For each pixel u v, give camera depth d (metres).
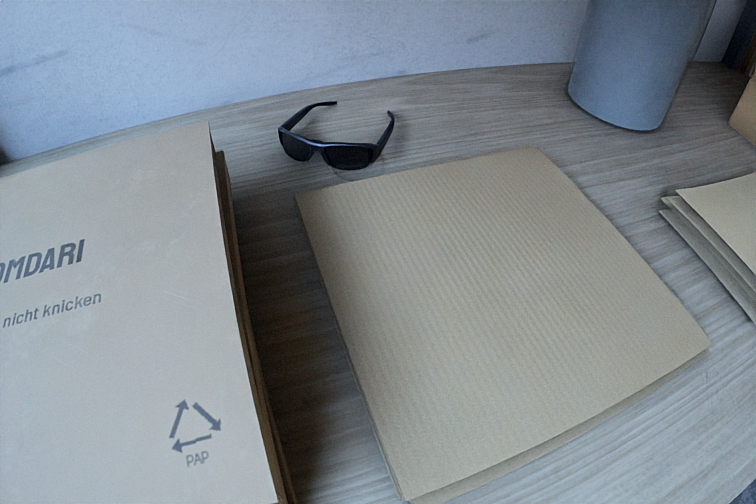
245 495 0.178
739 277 0.373
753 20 0.775
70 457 0.182
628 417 0.299
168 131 0.386
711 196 0.425
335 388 0.323
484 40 0.722
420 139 0.553
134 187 0.328
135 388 0.212
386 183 0.462
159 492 0.175
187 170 0.342
